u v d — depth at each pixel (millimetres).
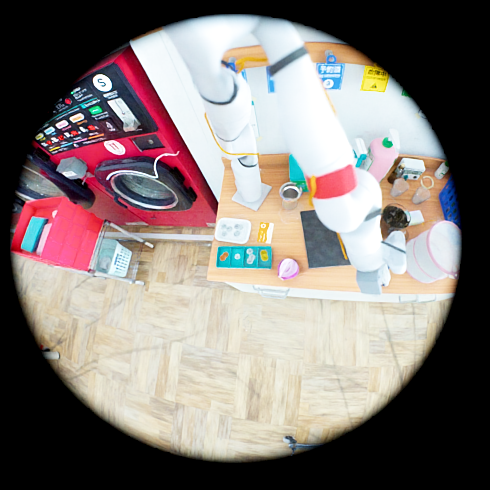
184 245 1797
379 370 1159
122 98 592
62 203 1002
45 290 1985
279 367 1307
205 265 1687
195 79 247
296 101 204
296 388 1237
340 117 626
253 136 537
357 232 330
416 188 703
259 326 1432
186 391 1364
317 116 206
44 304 1921
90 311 1764
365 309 1318
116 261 1619
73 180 1087
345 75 488
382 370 1153
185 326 1541
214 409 1285
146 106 650
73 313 1797
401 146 682
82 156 915
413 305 1247
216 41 162
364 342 1246
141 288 1736
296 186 760
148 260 1822
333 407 1141
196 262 1714
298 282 683
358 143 588
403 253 339
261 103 623
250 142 541
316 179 262
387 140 569
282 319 1416
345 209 265
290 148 251
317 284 667
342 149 230
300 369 1275
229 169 919
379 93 511
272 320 1428
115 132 742
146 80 629
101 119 678
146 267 1800
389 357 1172
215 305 1551
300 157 249
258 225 789
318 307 1393
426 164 703
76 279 1932
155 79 566
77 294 1864
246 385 1306
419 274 601
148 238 1825
